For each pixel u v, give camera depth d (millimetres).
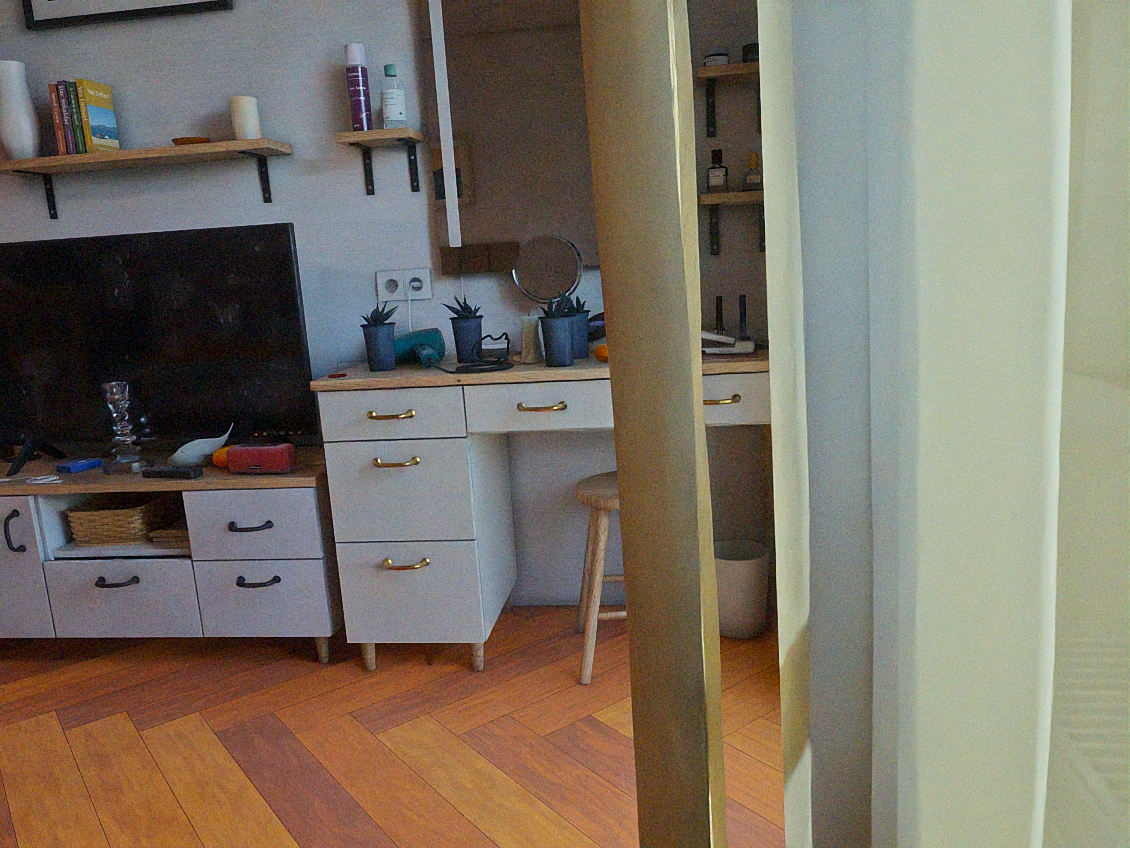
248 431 2345
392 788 1712
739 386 1920
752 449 2400
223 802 1701
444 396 2010
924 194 194
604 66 545
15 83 2349
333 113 2361
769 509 2374
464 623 2119
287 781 1758
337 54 2328
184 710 2077
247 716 2029
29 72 2445
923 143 193
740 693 1992
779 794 1617
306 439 2561
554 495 2499
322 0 2305
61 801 1738
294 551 2161
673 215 539
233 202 2446
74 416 2401
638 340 566
